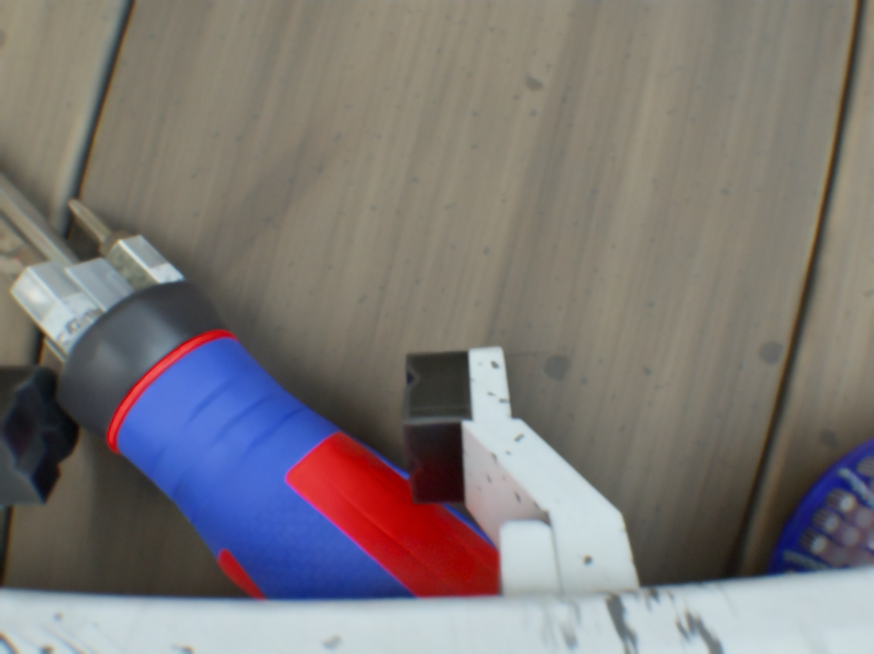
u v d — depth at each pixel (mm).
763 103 126
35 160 126
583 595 57
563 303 126
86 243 126
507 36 126
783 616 53
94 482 127
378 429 126
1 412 91
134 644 53
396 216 126
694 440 126
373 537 91
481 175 126
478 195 126
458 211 126
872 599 53
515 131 126
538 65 126
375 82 126
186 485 95
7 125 126
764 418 126
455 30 126
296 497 92
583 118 126
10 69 126
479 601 57
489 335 126
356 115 126
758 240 126
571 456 126
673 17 126
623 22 126
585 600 56
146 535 127
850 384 126
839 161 127
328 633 54
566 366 126
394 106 126
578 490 75
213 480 94
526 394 126
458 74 126
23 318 126
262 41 126
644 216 126
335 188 126
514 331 126
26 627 55
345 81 126
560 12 126
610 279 126
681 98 126
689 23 126
